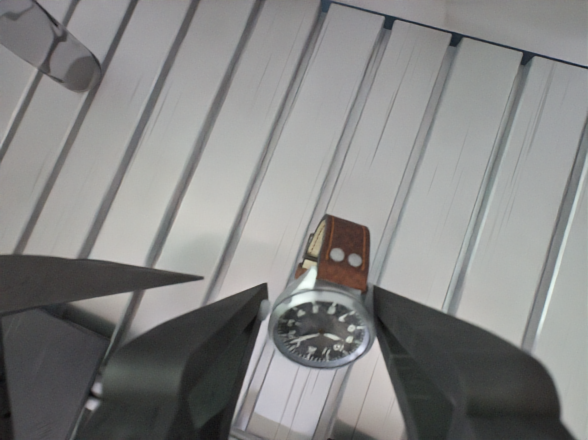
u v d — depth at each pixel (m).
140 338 0.079
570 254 0.213
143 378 0.068
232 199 0.240
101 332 0.235
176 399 0.066
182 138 0.250
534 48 0.230
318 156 0.238
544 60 0.233
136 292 0.242
